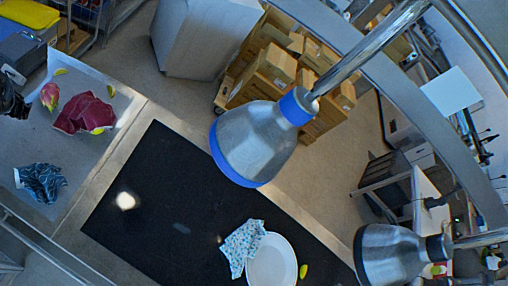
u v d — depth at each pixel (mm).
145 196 860
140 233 817
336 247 800
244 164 417
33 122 954
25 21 1462
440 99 236
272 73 1450
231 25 1579
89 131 892
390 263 317
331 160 1987
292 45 1542
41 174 832
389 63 285
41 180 827
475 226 822
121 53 2295
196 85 2197
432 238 250
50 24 1472
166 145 930
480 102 1051
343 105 1523
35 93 1001
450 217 1043
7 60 926
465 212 903
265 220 836
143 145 927
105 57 2267
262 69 1487
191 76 2175
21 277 1608
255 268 770
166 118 978
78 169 893
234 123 421
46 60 1067
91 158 908
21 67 954
